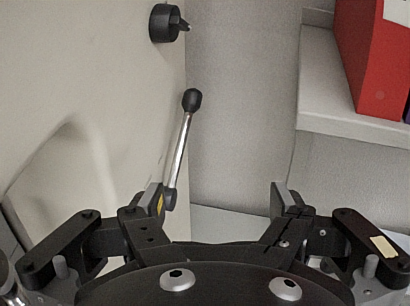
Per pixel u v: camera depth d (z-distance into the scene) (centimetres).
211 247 11.7
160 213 17.7
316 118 30.5
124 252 14.3
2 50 14.1
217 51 62.9
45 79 19.1
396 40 25.0
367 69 27.6
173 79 44.3
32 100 18.2
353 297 8.5
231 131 73.3
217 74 65.9
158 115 41.2
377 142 30.3
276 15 55.9
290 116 67.6
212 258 10.9
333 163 71.8
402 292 8.8
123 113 31.6
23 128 17.8
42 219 38.8
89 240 13.7
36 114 18.9
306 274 9.7
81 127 25.8
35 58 17.5
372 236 11.4
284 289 5.1
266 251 9.6
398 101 28.5
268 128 70.6
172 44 41.3
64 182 32.4
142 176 39.1
